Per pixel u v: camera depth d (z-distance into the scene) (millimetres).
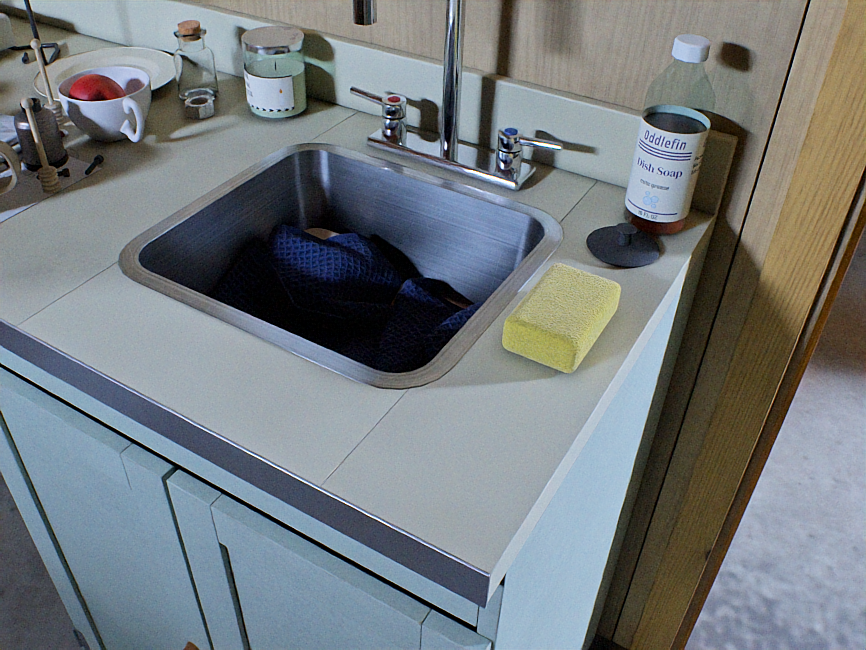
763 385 993
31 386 848
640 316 757
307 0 1056
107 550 977
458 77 909
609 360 708
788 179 857
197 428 636
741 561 1612
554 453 622
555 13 893
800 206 851
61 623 1465
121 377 674
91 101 961
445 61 900
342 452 617
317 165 1006
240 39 1126
